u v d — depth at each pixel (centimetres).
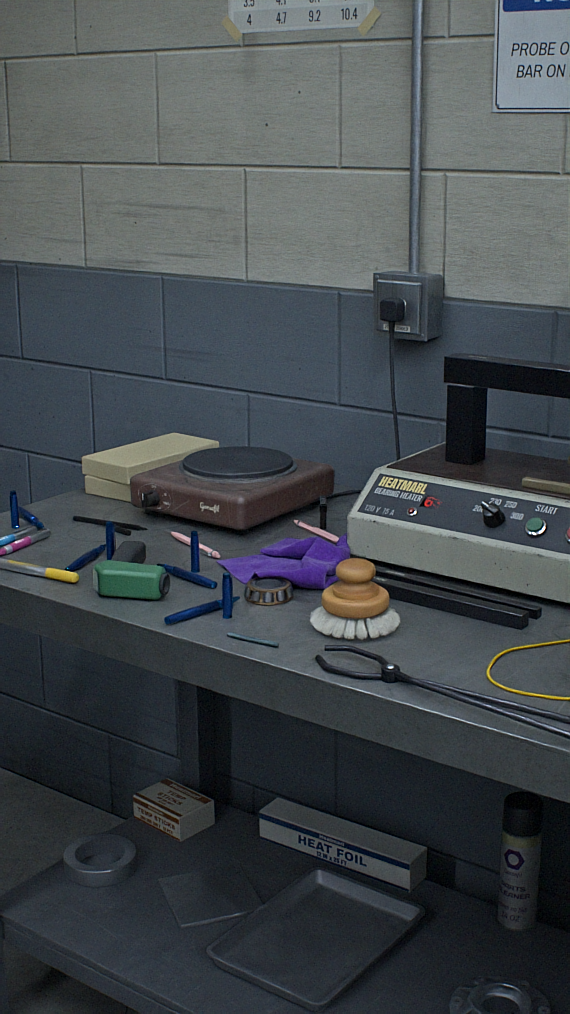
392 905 218.9
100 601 177.0
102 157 250.1
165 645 166.7
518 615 165.9
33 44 254.0
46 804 298.9
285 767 258.9
